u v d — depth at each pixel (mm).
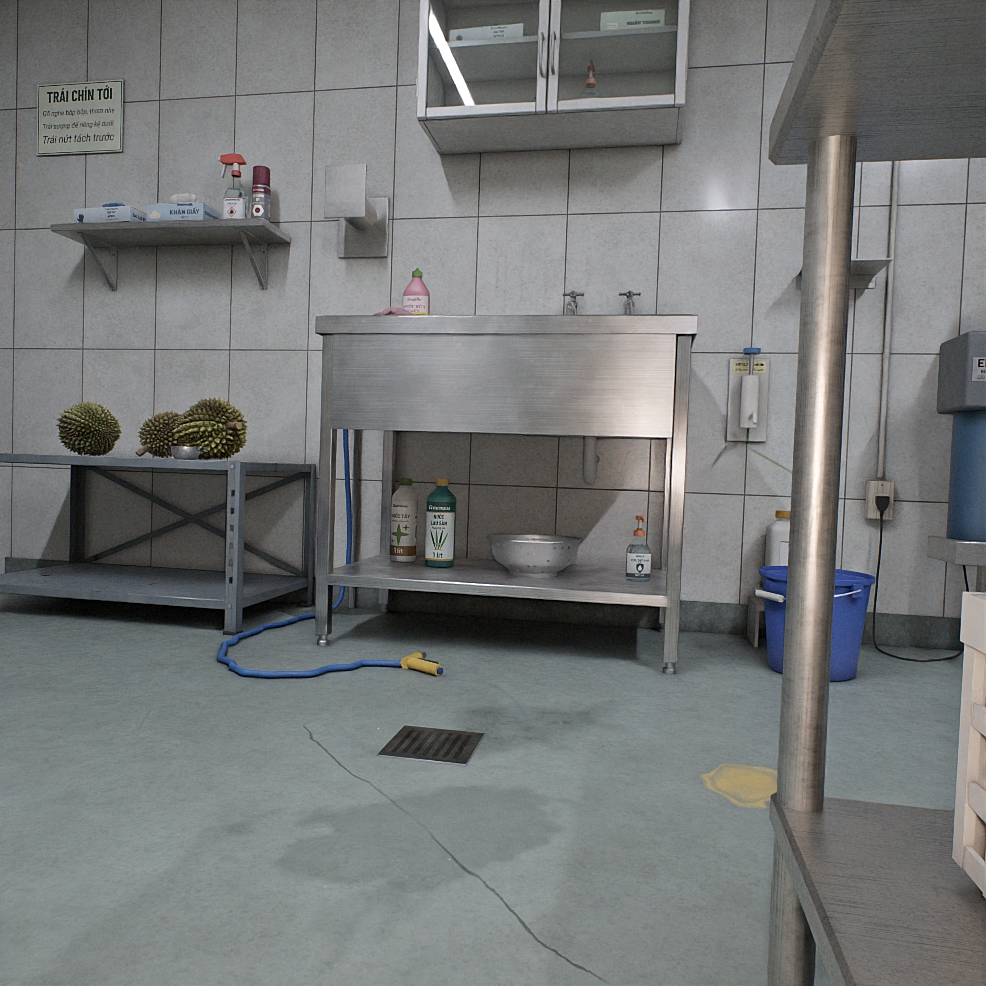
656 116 2264
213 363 2777
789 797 642
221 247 2758
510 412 1979
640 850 1024
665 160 2463
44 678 1714
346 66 2652
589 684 1820
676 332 1890
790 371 2410
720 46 2421
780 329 2412
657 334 1905
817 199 625
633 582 2152
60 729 1400
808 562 631
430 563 2331
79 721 1445
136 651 1981
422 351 2018
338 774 1240
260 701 1604
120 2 2805
